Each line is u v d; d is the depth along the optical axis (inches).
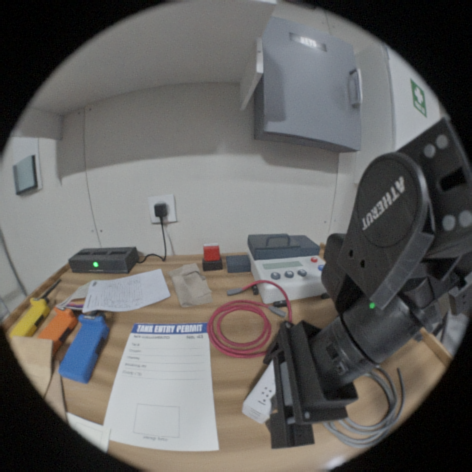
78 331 7.90
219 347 9.26
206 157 17.65
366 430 3.31
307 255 16.96
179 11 3.76
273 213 21.29
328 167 19.56
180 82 13.21
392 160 2.14
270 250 16.12
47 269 19.68
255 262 16.26
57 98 7.73
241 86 13.55
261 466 2.97
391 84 9.06
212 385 7.08
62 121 11.81
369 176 2.95
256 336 10.38
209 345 9.66
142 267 18.38
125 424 4.05
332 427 4.08
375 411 4.06
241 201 20.20
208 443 4.03
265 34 8.97
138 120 14.65
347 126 13.79
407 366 5.61
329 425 4.29
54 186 15.17
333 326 4.43
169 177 17.96
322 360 3.89
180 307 12.86
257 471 2.74
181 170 17.85
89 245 19.51
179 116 15.30
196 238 21.36
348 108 12.90
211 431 4.62
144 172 17.26
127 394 5.65
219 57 9.40
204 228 20.97
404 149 2.05
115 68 7.83
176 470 2.56
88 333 8.01
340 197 21.43
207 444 3.98
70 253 19.43
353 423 3.88
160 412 5.19
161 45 6.76
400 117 10.64
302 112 13.05
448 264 2.14
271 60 10.50
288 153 18.43
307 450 3.37
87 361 6.18
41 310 8.26
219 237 21.70
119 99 12.99
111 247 18.80
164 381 6.91
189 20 4.71
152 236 20.47
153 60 8.43
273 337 10.22
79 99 10.10
